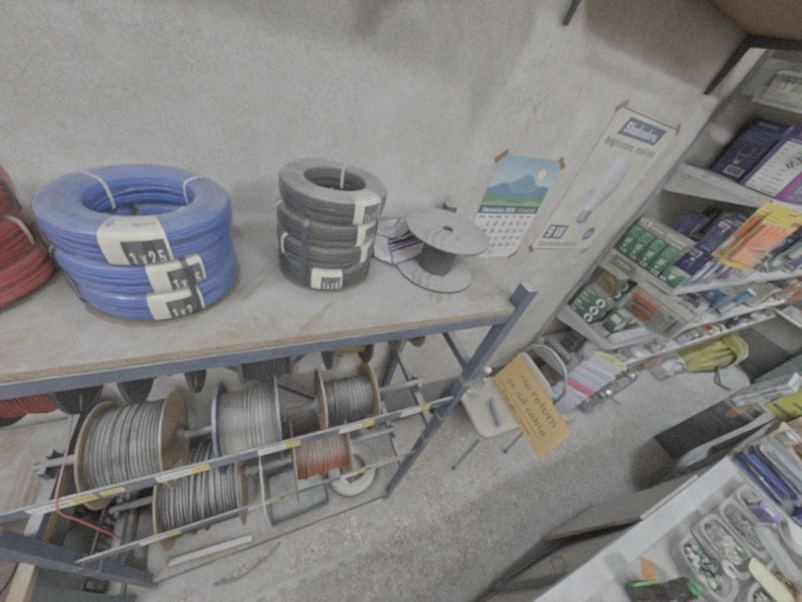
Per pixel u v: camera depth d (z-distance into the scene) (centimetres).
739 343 351.0
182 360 44.1
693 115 112.6
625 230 150.2
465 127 83.2
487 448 222.8
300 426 174.8
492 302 70.9
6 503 84.6
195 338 45.1
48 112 52.2
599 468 232.3
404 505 182.3
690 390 330.7
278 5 53.6
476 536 179.0
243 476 130.3
